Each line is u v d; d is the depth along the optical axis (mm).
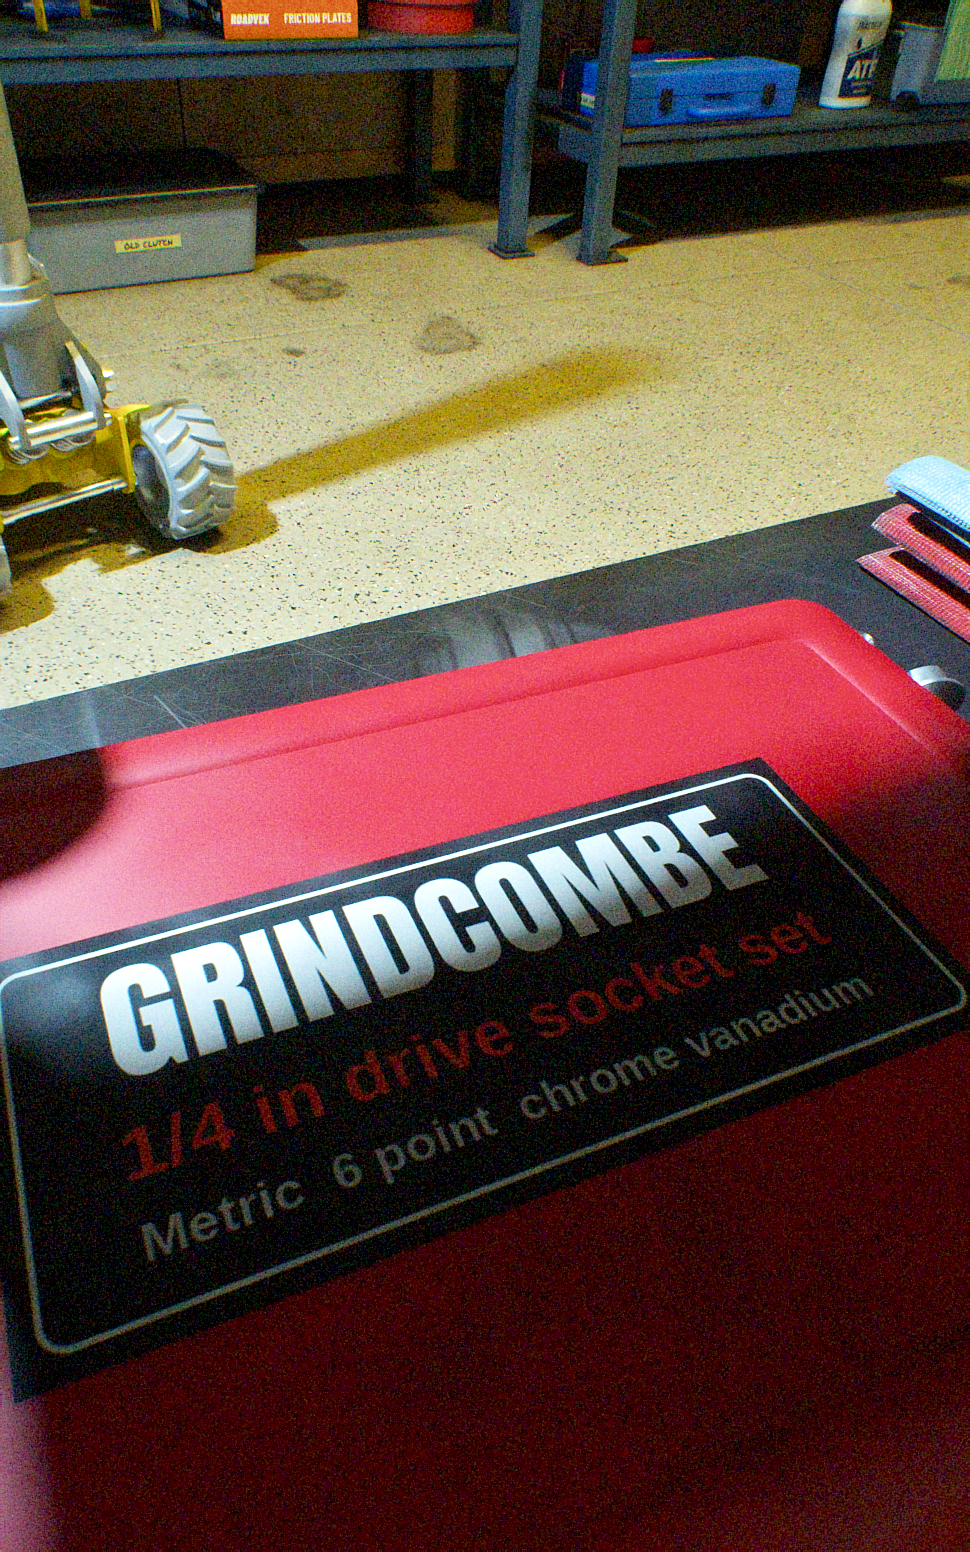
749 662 325
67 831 260
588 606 493
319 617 1026
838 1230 191
